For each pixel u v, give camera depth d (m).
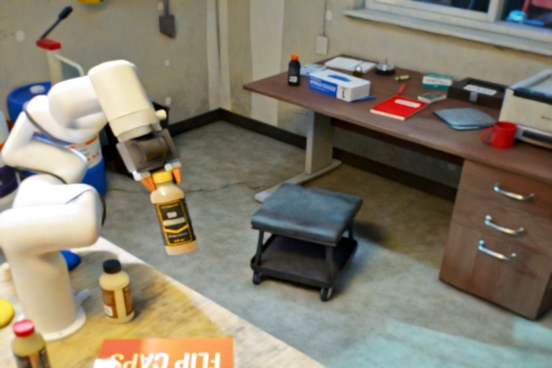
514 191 2.376
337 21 3.435
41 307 1.252
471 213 2.540
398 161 3.573
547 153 2.420
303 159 3.881
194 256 2.968
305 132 3.938
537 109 2.402
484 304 2.694
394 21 3.173
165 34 3.700
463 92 2.872
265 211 2.630
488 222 2.463
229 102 4.268
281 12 3.655
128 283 1.299
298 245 2.915
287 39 3.713
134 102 1.085
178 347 1.149
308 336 2.504
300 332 2.524
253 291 2.747
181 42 3.879
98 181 3.348
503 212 2.444
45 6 3.172
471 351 2.445
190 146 4.018
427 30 3.079
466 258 2.651
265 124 4.131
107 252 1.565
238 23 3.908
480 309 2.665
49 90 3.211
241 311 2.630
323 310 2.643
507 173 2.363
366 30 3.342
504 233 2.482
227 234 3.137
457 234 2.628
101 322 1.340
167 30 3.697
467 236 2.600
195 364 1.113
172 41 3.827
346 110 2.771
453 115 2.710
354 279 2.833
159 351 1.139
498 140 2.432
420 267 2.920
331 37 3.505
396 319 2.601
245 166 3.786
